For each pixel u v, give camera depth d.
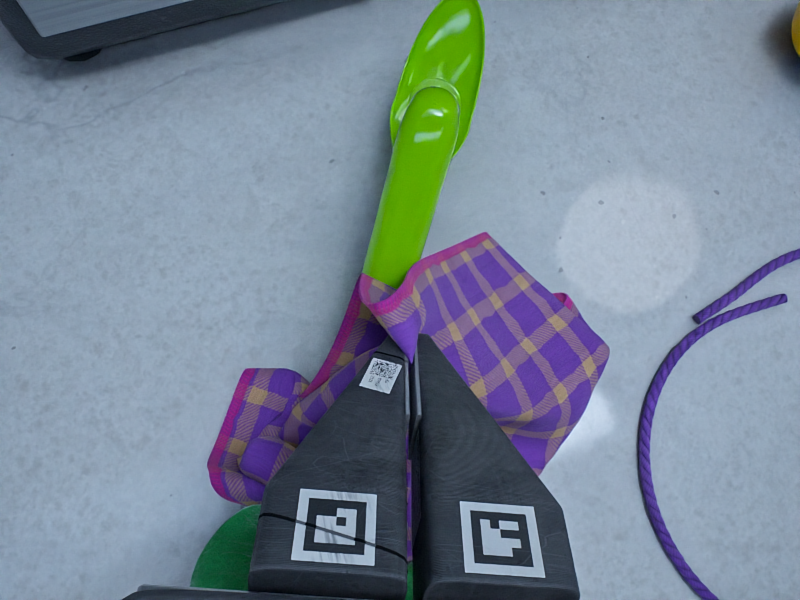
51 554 0.275
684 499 0.304
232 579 0.253
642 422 0.306
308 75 0.336
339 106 0.333
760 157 0.348
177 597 0.135
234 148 0.323
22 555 0.274
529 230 0.327
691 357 0.319
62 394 0.290
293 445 0.285
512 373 0.263
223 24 0.338
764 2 0.371
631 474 0.304
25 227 0.305
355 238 0.318
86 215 0.309
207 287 0.306
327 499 0.157
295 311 0.307
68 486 0.282
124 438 0.288
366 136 0.331
